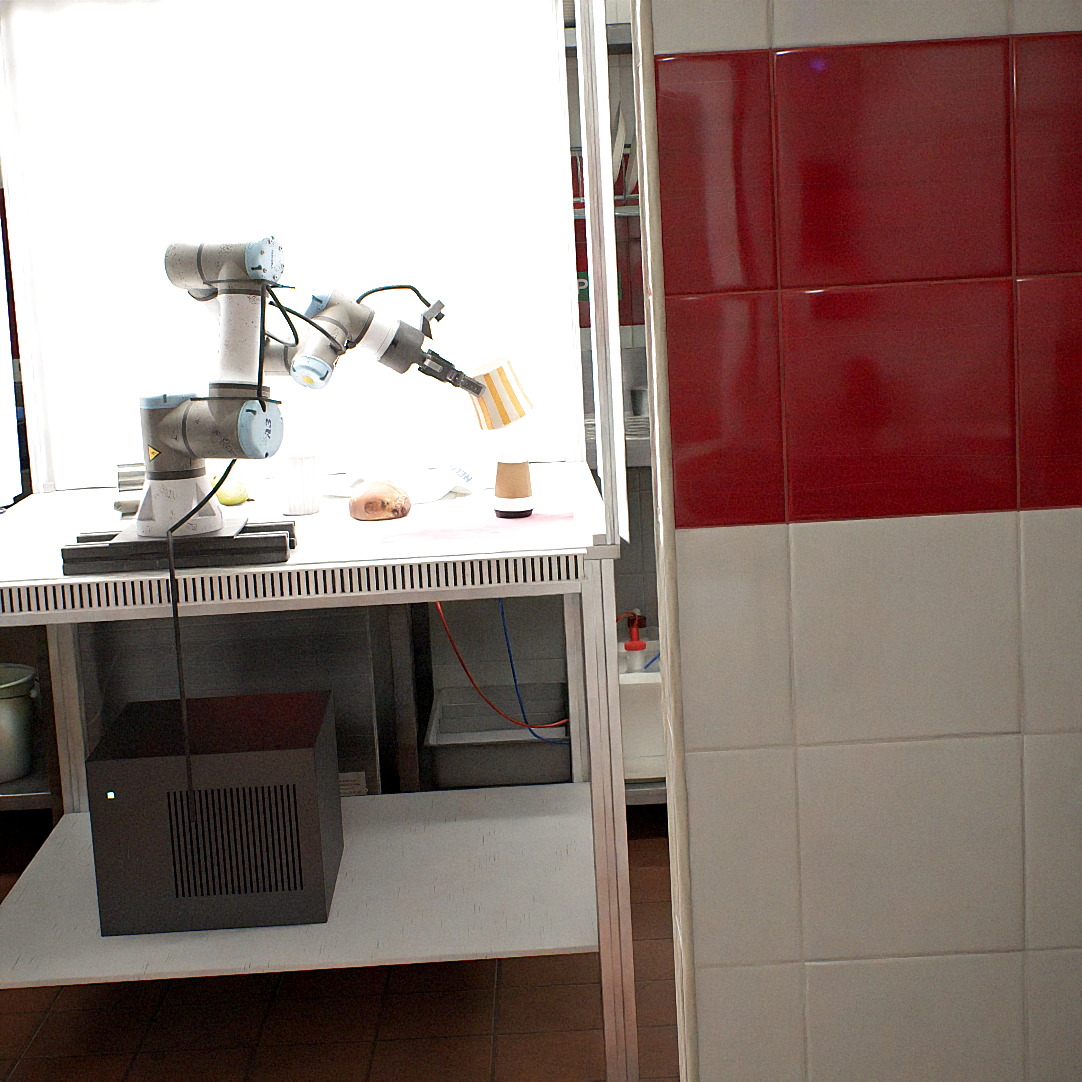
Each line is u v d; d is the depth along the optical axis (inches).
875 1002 70.76
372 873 136.00
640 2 65.29
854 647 68.73
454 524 125.03
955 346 67.09
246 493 139.48
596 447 159.78
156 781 125.07
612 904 118.58
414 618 188.10
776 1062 71.12
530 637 191.33
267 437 112.80
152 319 151.32
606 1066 119.72
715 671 68.86
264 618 161.00
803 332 67.02
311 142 149.68
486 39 148.68
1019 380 67.28
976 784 69.50
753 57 65.60
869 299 66.85
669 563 68.17
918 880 70.04
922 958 70.52
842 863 69.95
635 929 148.84
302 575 112.92
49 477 153.34
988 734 69.24
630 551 190.01
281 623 161.07
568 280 150.38
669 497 67.81
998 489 67.84
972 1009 70.81
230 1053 130.50
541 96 149.40
